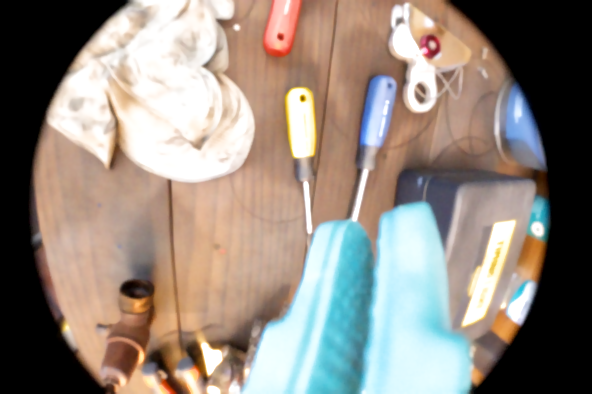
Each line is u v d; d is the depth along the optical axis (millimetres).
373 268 72
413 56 209
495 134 278
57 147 172
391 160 252
